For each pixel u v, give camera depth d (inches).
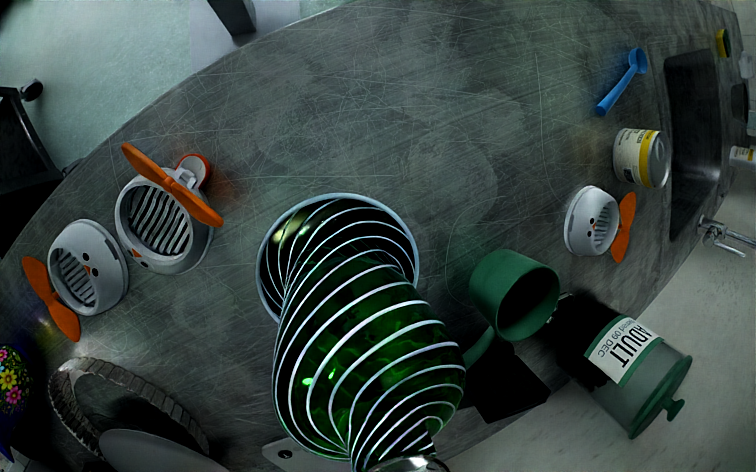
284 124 7.71
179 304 8.45
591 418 13.50
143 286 7.91
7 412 3.87
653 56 10.08
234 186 7.88
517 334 10.03
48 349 7.10
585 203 10.76
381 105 8.22
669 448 8.52
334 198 8.51
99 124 30.16
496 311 8.94
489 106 9.02
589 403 14.46
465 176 9.61
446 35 7.90
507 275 9.14
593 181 11.34
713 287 14.20
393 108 8.33
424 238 9.95
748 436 4.80
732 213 17.50
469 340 12.13
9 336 6.10
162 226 7.30
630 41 9.58
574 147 10.47
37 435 6.89
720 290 13.47
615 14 8.90
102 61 26.88
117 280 7.07
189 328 8.80
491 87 8.82
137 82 30.39
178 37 30.15
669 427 9.53
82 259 6.00
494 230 10.61
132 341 8.31
